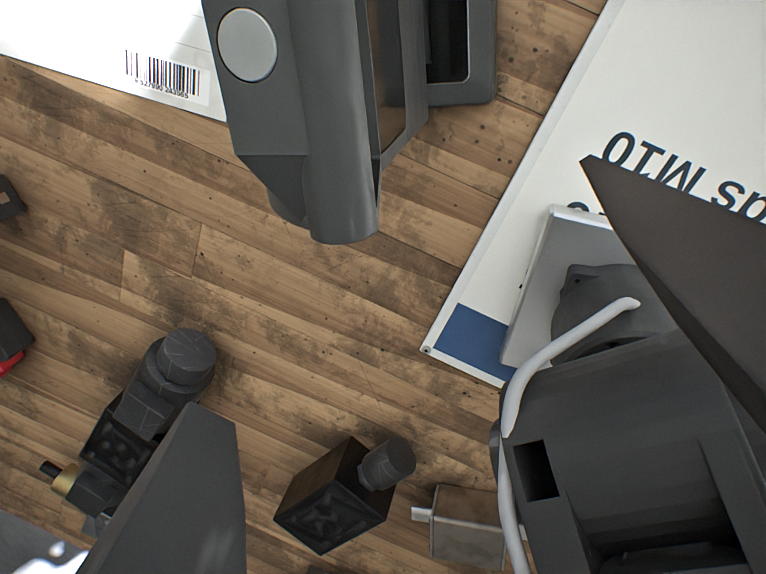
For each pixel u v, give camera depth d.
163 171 0.302
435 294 0.297
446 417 0.339
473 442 0.343
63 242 0.347
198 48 0.261
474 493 0.360
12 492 0.528
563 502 0.147
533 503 0.151
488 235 0.270
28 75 0.293
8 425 0.470
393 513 0.398
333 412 0.361
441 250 0.283
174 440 0.088
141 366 0.329
